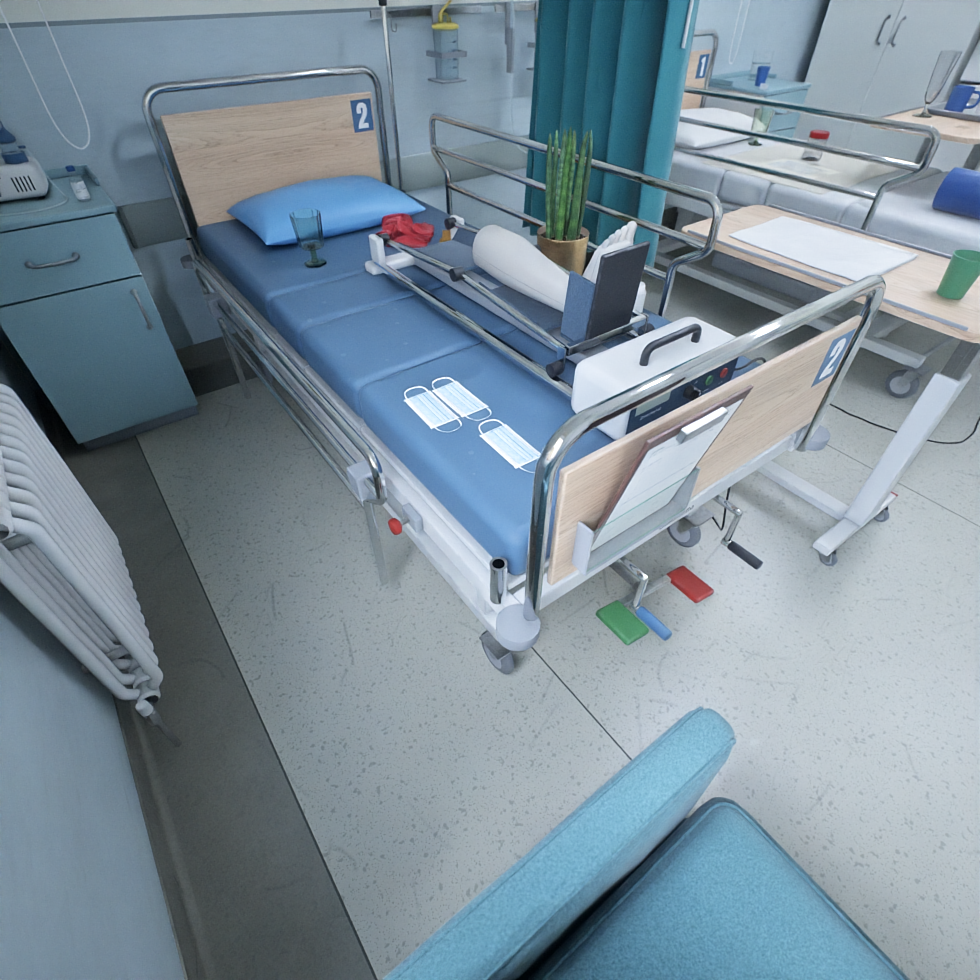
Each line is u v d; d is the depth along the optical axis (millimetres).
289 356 1670
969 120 2226
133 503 1943
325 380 1479
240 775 1294
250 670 1485
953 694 1433
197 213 2124
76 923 731
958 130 2097
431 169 2714
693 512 1679
